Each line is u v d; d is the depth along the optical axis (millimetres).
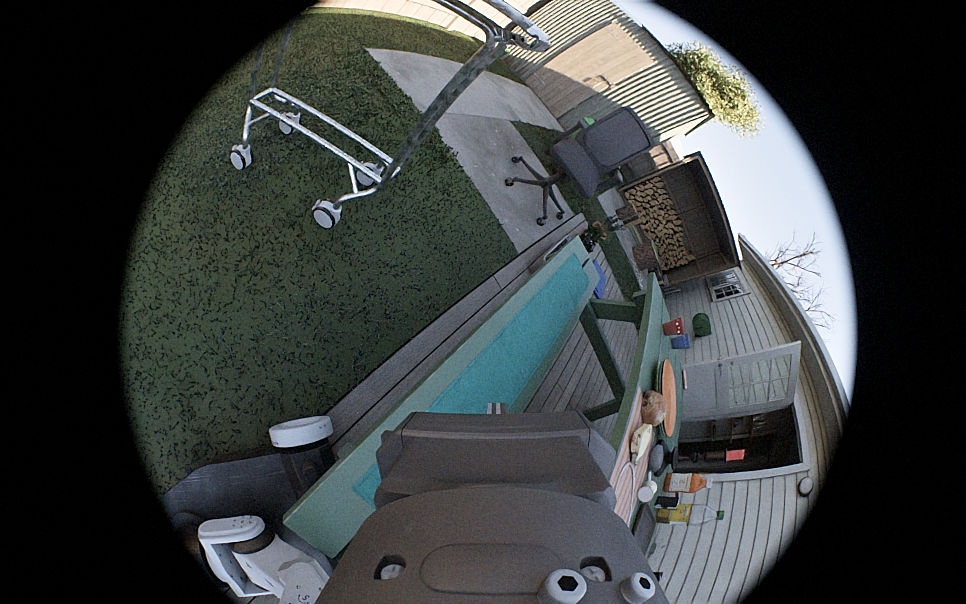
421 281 1057
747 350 2402
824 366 929
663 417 541
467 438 106
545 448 96
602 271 2342
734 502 1233
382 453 109
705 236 4243
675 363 1055
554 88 2653
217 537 193
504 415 126
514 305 756
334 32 762
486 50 305
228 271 544
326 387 724
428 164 1182
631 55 1659
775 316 2271
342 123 862
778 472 1023
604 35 1597
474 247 1296
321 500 333
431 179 1191
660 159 4686
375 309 904
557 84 2581
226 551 210
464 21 1790
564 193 2241
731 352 2631
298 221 717
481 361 635
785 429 1694
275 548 276
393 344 928
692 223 4293
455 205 1266
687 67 2682
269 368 617
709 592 698
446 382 561
